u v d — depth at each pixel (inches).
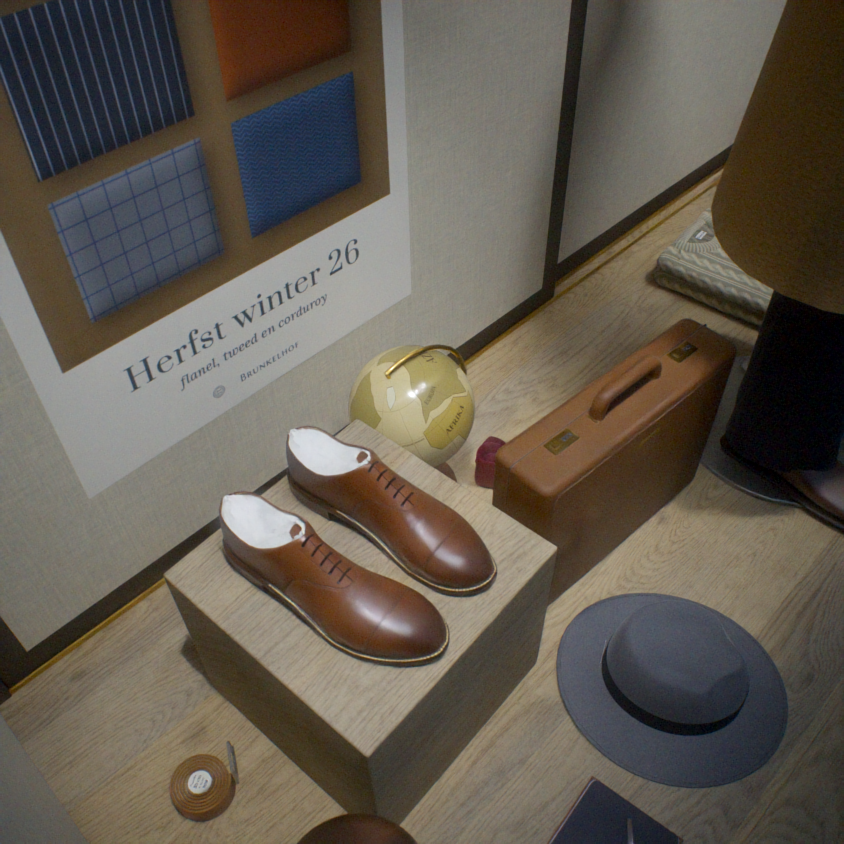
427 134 48.93
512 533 40.46
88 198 35.27
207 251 41.54
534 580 39.41
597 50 59.07
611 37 59.49
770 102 39.39
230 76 37.22
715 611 50.39
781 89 38.35
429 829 42.13
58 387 39.17
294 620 37.35
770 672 47.41
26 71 30.60
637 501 51.23
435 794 43.36
